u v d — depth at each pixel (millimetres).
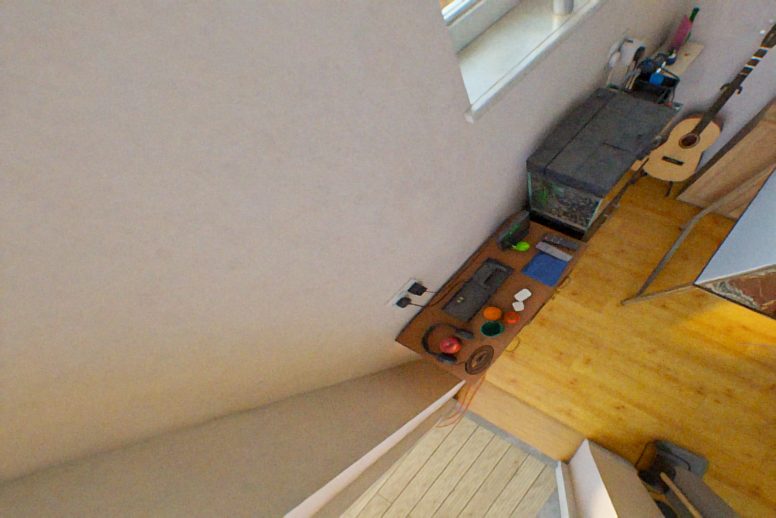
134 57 218
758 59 1129
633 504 1035
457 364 905
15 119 197
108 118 227
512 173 915
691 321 1673
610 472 1225
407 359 1326
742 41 1193
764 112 1266
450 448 1527
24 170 212
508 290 1027
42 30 185
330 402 776
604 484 1083
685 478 1165
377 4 322
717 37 1219
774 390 1527
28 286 251
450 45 431
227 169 310
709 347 1619
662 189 1982
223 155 300
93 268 276
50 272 256
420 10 364
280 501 459
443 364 954
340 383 895
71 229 249
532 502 1426
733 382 1552
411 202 600
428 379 1280
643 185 2002
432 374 1367
